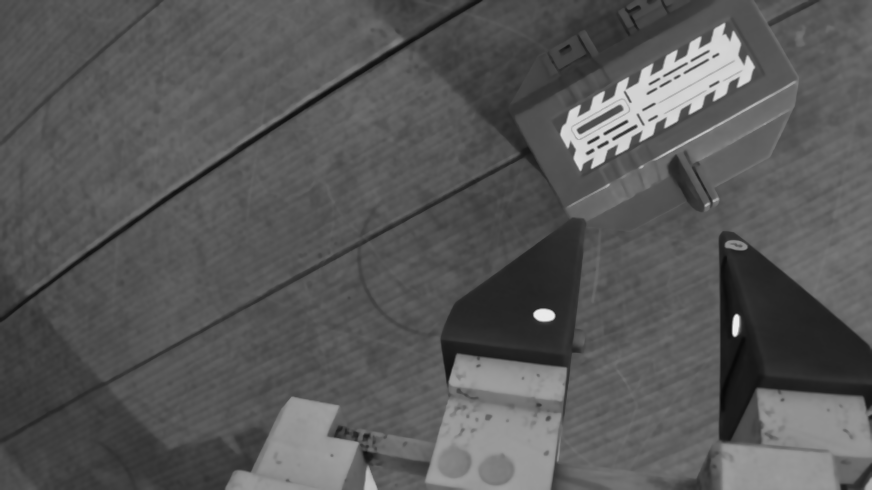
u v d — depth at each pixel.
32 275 0.316
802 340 0.115
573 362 0.247
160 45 0.282
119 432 0.308
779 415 0.105
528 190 0.246
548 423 0.114
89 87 0.295
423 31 0.254
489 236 0.251
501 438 0.113
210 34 0.275
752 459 0.094
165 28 0.281
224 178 0.279
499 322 0.125
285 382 0.279
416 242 0.259
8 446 0.336
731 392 0.131
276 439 0.128
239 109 0.274
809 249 0.221
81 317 0.308
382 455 0.128
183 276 0.289
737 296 0.134
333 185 0.266
